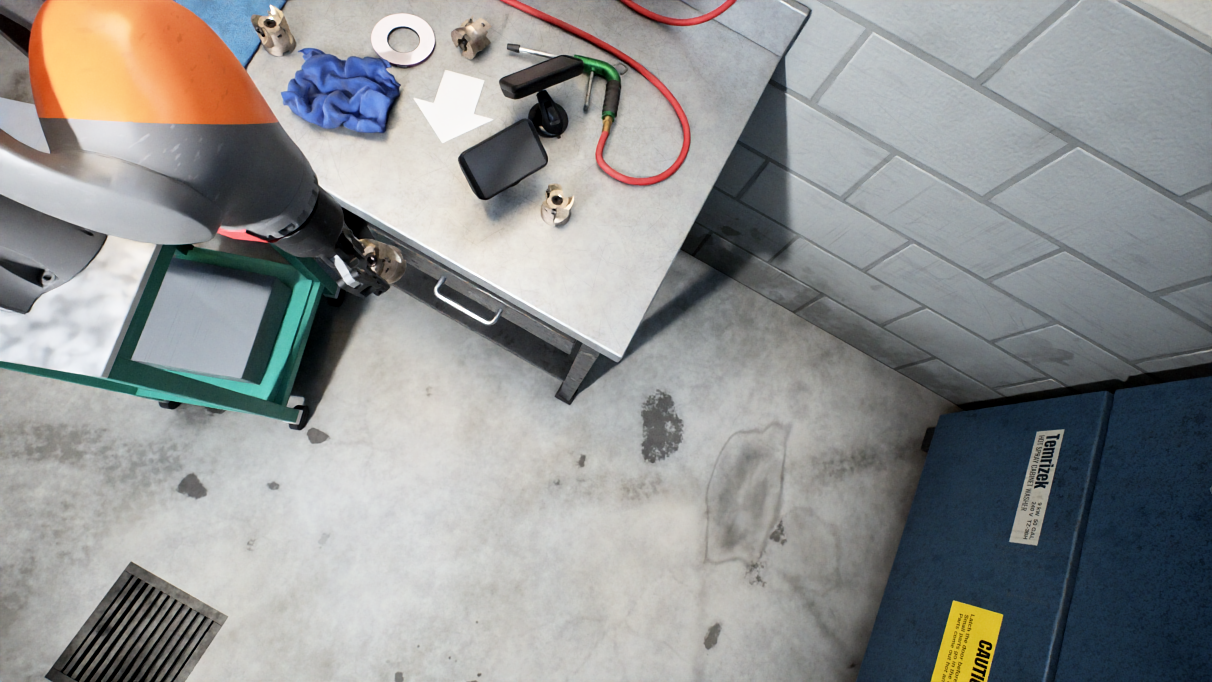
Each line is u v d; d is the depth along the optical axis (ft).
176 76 1.187
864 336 5.937
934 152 3.561
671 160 3.112
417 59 3.018
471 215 2.849
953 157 3.525
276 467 5.075
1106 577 3.498
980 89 3.074
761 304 6.234
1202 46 2.438
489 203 2.881
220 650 4.647
